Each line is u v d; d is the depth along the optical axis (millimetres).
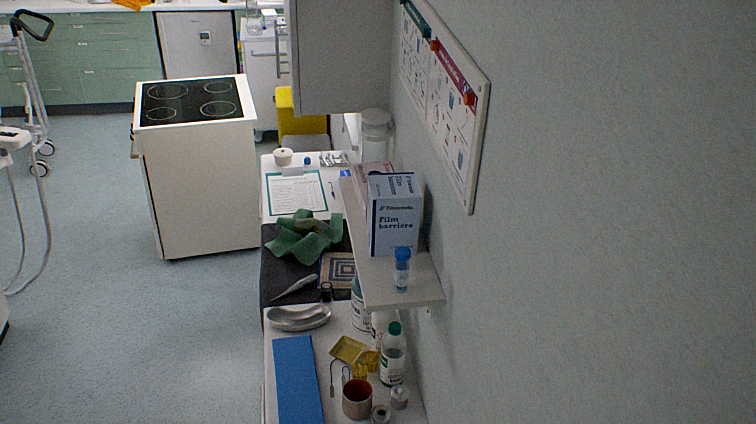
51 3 4571
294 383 1720
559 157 784
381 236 1473
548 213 828
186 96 3388
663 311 589
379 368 1815
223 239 3541
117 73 4859
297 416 1631
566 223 777
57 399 2764
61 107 5002
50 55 4708
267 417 1669
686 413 565
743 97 471
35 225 3814
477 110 1052
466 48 1129
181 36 4790
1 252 3593
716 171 505
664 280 584
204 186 3325
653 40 577
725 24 485
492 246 1059
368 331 1912
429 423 1652
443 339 1440
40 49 4673
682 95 541
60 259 3555
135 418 2693
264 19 4469
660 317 594
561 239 794
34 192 4112
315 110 1906
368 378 1784
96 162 4448
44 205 3236
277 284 2103
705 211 521
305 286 2082
